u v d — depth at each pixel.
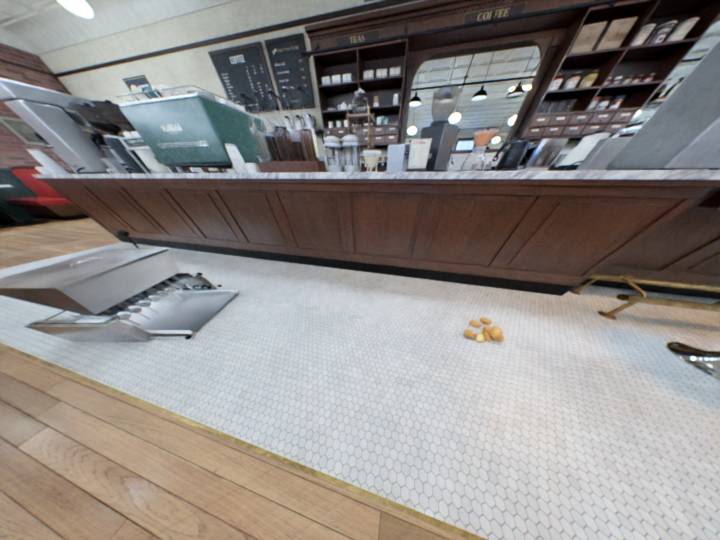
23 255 1.766
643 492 0.439
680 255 1.009
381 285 1.276
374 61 2.249
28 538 0.384
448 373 0.705
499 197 0.840
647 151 0.703
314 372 0.709
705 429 0.549
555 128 2.127
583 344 0.827
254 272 1.450
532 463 0.484
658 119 0.686
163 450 0.508
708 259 0.986
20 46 2.986
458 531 0.391
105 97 3.385
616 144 0.635
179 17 2.384
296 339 0.853
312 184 1.008
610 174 0.676
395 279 1.350
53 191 3.095
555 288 1.129
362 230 1.162
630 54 1.735
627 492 0.439
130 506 0.421
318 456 0.496
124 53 2.816
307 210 1.151
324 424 0.560
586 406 0.604
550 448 0.511
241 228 1.440
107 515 0.410
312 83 2.544
